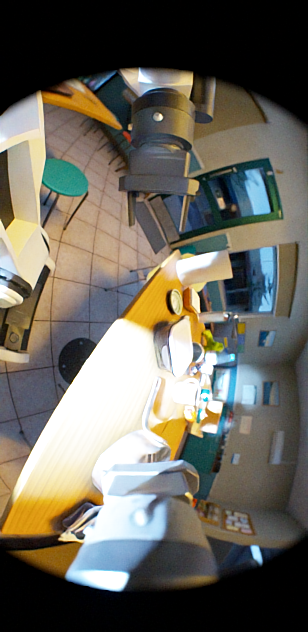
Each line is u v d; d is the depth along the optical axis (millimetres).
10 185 72
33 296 529
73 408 190
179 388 488
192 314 699
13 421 480
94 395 226
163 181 117
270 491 1018
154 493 68
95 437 213
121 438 240
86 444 195
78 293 925
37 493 89
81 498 145
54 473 129
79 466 170
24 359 499
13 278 174
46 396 689
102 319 1105
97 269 1058
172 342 335
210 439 2494
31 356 646
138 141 76
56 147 444
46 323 735
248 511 827
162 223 2012
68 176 359
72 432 179
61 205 710
